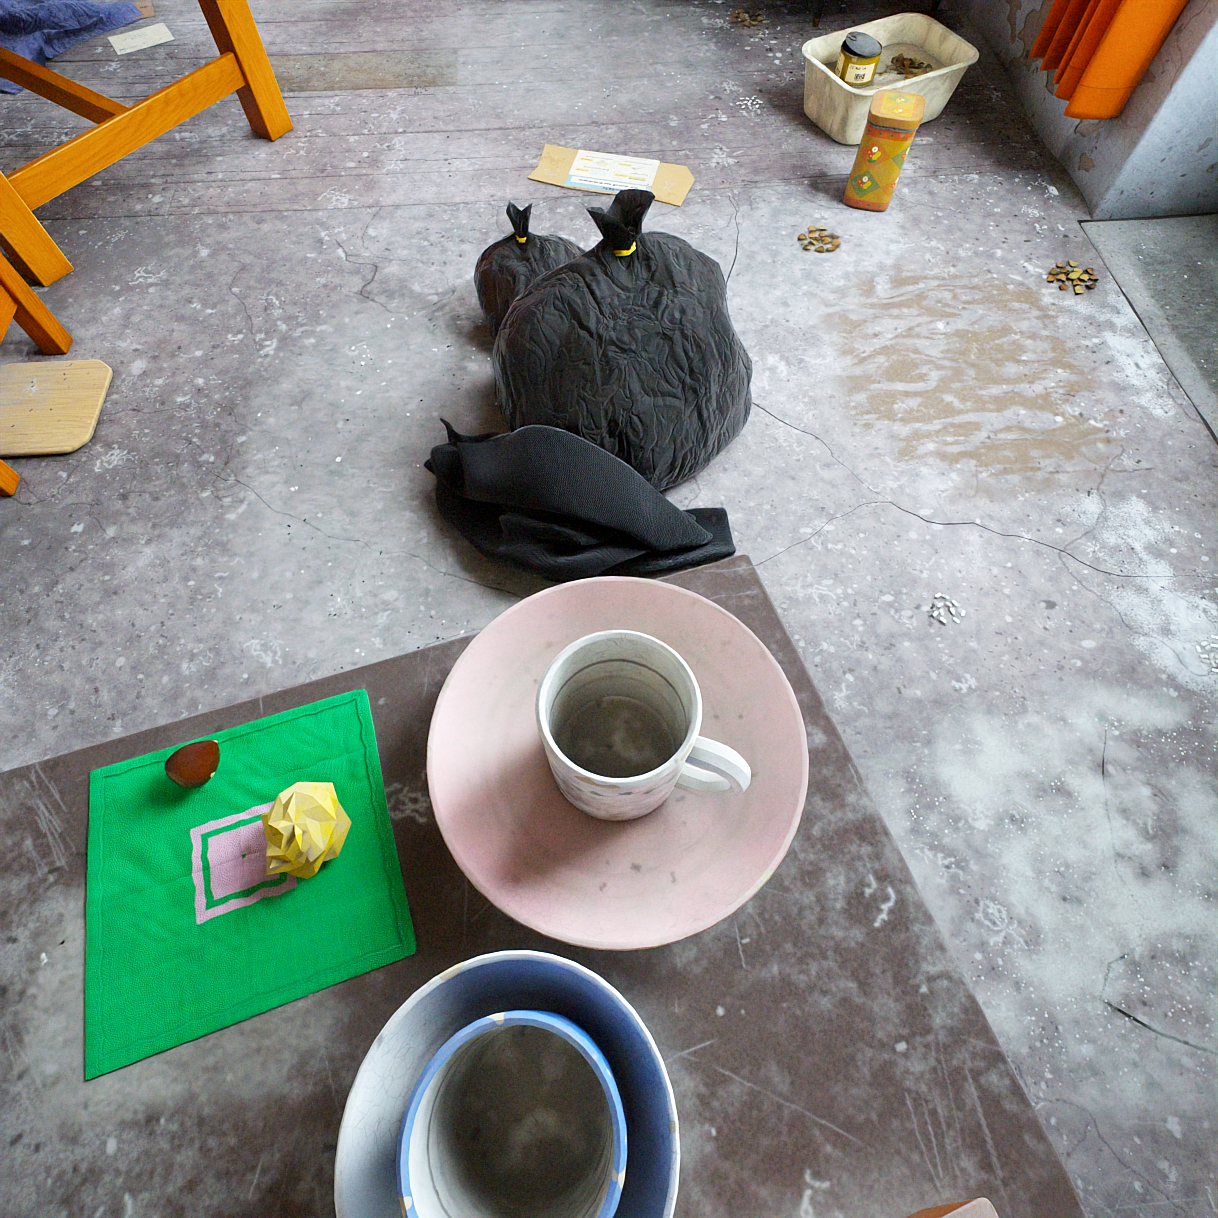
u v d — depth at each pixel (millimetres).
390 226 1670
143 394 1420
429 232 1658
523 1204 309
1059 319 1507
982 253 1609
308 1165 343
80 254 1622
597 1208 254
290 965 381
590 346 1074
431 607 1190
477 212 1692
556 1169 317
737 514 1278
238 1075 360
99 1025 369
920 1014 371
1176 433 1357
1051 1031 901
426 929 391
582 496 1087
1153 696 1109
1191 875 987
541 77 1971
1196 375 1428
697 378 1124
